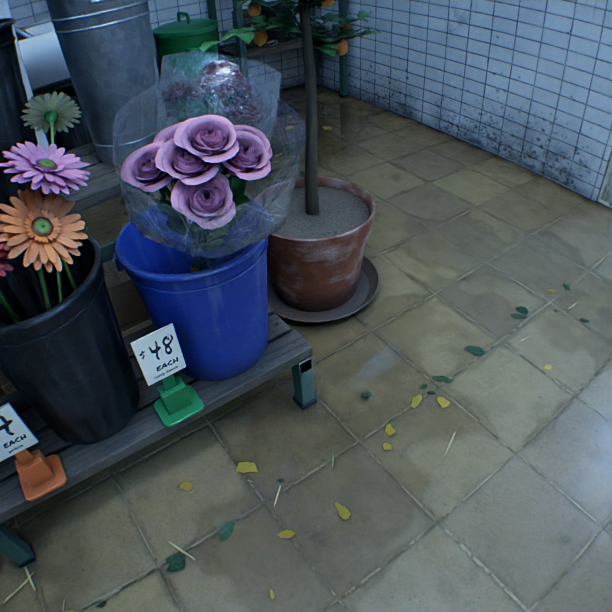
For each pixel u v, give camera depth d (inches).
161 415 28.19
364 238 39.52
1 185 24.67
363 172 64.11
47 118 23.83
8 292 24.95
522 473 30.82
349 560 27.09
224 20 78.86
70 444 26.92
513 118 62.82
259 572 26.63
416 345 40.28
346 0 76.75
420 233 52.75
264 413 35.59
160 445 33.52
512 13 55.04
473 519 28.62
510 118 63.23
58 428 25.56
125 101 27.35
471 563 26.45
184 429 34.58
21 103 24.22
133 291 41.49
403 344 40.42
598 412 34.06
